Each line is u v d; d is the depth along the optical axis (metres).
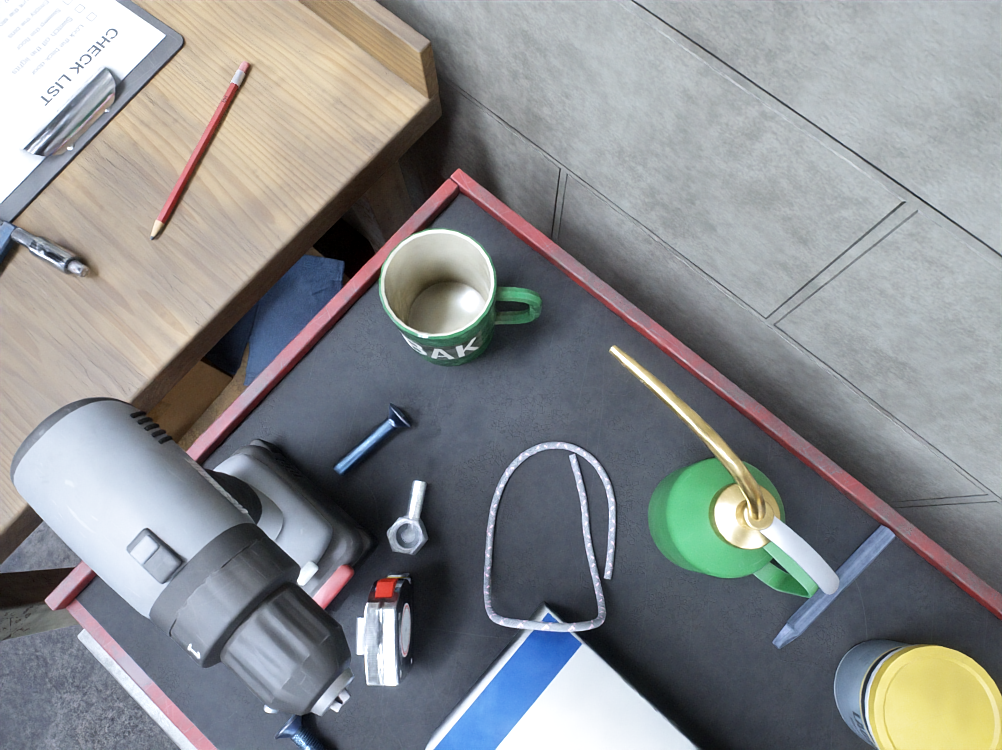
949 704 0.411
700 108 0.412
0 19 0.593
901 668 0.416
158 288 0.534
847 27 0.301
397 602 0.438
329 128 0.566
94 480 0.299
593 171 0.565
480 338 0.492
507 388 0.533
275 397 0.534
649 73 0.419
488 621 0.492
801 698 0.476
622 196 0.564
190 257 0.540
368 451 0.513
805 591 0.415
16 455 0.306
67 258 0.523
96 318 0.529
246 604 0.291
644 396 0.529
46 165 0.558
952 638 0.483
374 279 0.554
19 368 0.520
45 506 0.301
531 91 0.533
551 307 0.548
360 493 0.515
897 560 0.497
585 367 0.536
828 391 0.580
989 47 0.264
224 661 0.297
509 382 0.534
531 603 0.494
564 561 0.501
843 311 0.473
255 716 0.478
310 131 0.565
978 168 0.310
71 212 0.551
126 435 0.314
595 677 0.417
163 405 1.073
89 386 0.516
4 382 0.517
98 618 0.496
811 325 0.517
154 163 0.561
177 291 0.533
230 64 0.582
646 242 0.599
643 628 0.489
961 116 0.296
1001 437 0.458
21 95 0.574
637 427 0.524
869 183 0.364
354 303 0.552
